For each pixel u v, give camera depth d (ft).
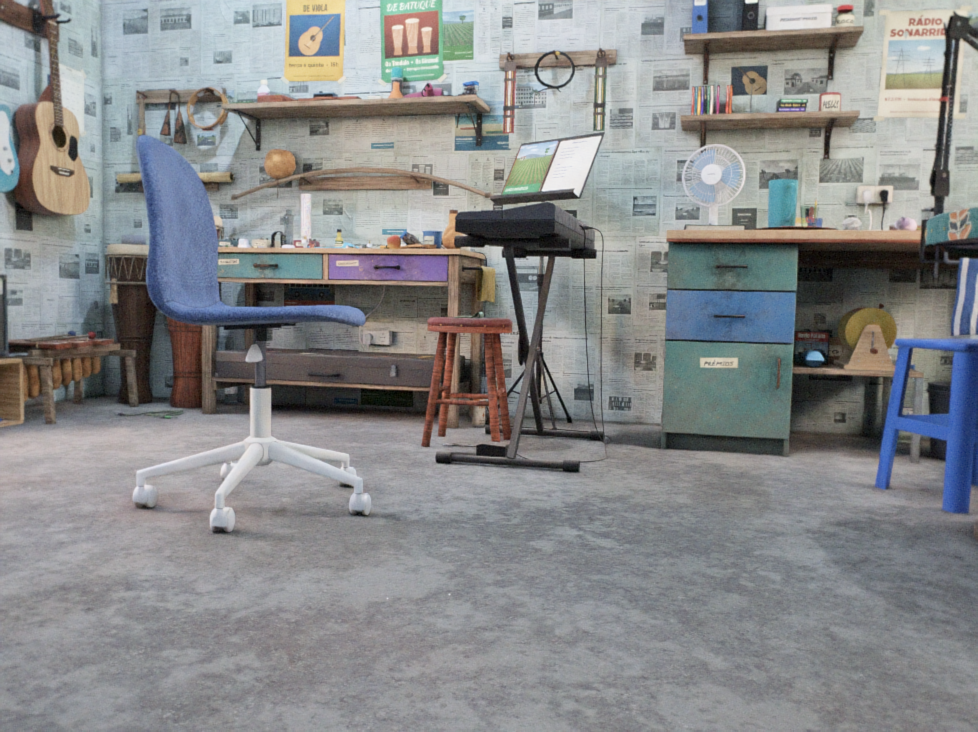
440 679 4.087
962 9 11.488
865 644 4.628
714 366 10.441
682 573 5.781
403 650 4.414
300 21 13.666
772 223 10.586
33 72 13.112
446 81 13.191
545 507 7.549
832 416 12.213
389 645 4.473
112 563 5.723
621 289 12.784
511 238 9.126
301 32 13.675
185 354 13.544
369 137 13.531
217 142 14.144
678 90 12.408
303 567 5.729
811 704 3.914
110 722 3.609
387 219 13.552
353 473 8.162
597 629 4.756
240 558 5.894
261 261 12.561
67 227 13.925
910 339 8.384
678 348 10.527
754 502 7.921
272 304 14.108
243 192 13.747
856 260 11.914
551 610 5.033
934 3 11.568
